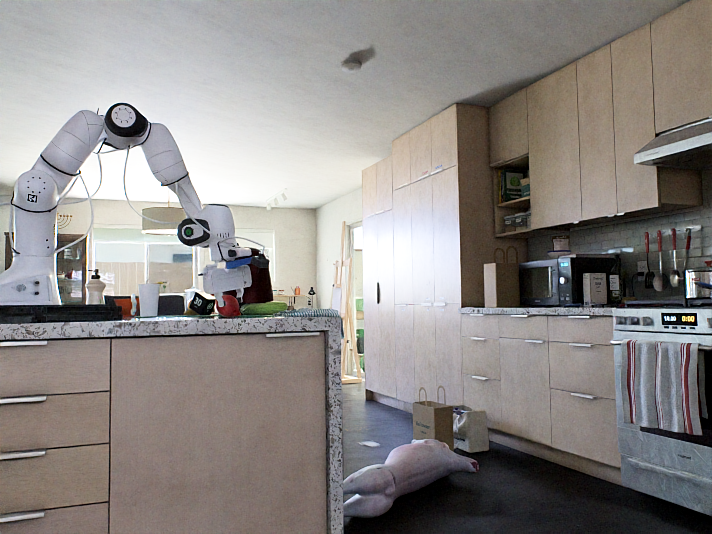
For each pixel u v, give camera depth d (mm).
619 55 3471
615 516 2711
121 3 3023
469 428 3913
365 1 3040
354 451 3983
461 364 4461
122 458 1630
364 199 6177
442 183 4739
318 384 1844
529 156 4205
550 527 2591
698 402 2569
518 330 3844
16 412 1545
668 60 3167
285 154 6094
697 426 2522
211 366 1731
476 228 4562
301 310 1926
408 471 2994
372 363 5952
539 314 3619
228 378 1746
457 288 4522
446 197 4681
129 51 3591
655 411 2720
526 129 4240
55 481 1567
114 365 1636
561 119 3911
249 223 9182
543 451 3720
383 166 5757
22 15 3131
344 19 3228
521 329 3816
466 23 3296
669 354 2651
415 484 3030
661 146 3010
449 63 3842
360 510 2705
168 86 4169
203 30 3332
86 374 1610
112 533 1609
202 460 1705
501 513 2772
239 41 3477
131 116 1857
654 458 2806
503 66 3904
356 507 2707
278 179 7297
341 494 1825
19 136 5320
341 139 5572
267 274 2282
